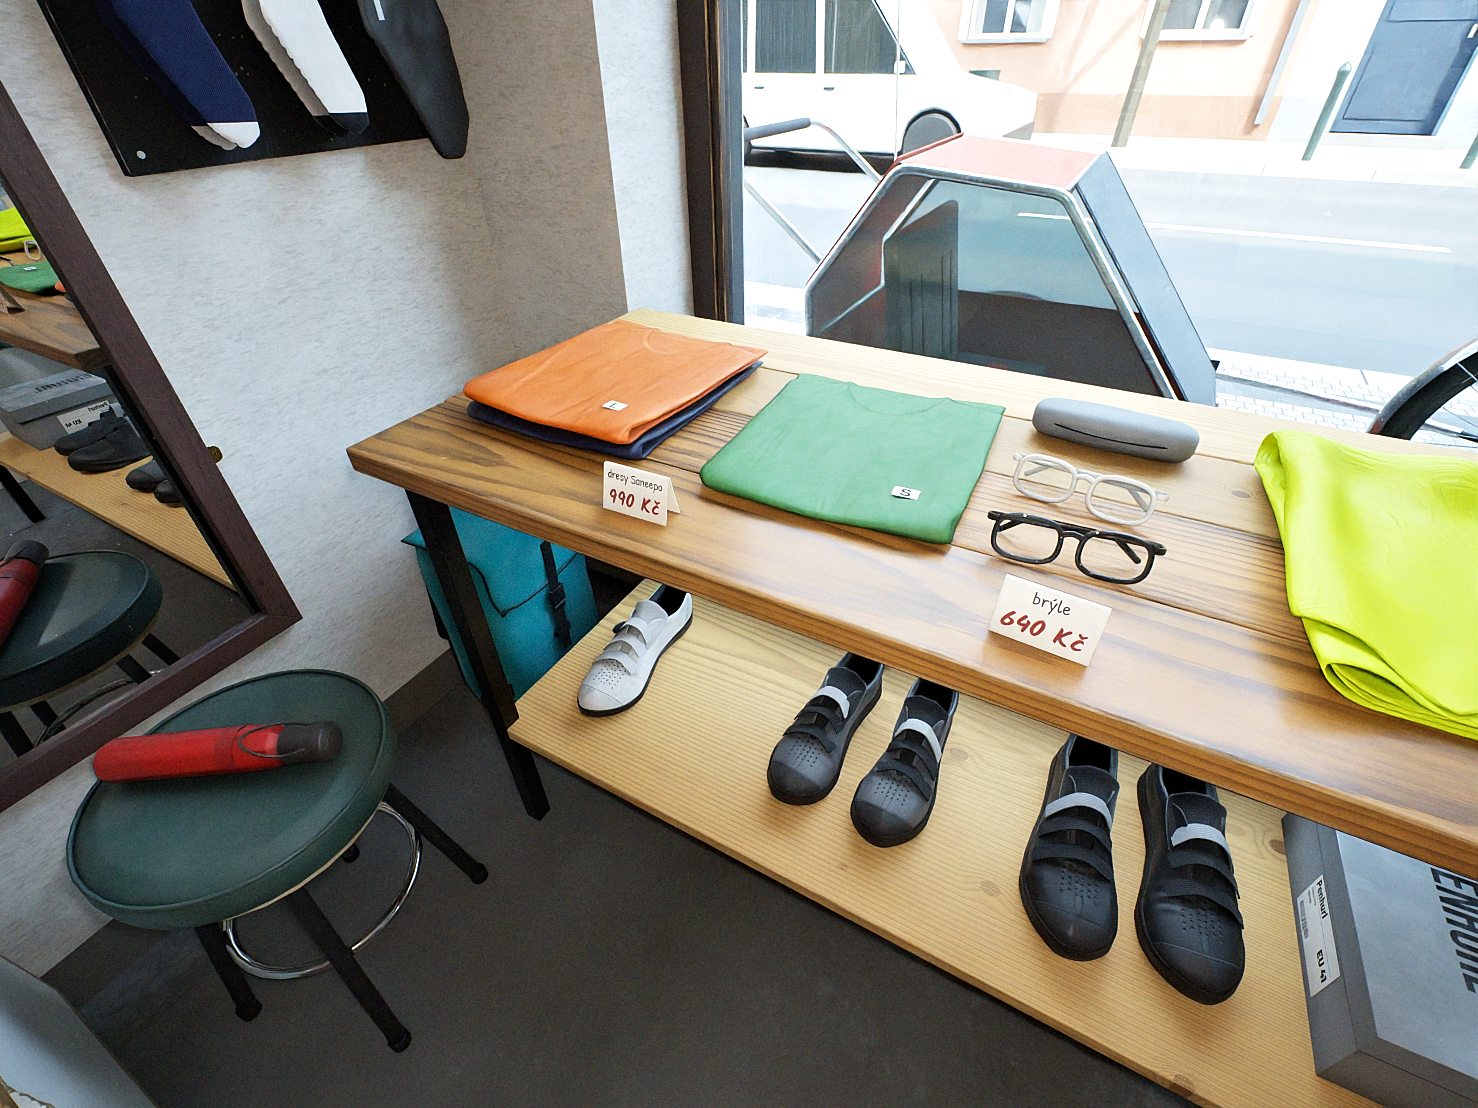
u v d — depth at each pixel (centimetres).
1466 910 69.2
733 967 100.7
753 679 111.8
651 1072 90.5
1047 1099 87.5
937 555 56.8
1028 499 63.5
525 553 116.6
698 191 117.7
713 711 106.5
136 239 78.4
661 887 110.5
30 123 68.4
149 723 94.6
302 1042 93.7
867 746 100.8
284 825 70.5
